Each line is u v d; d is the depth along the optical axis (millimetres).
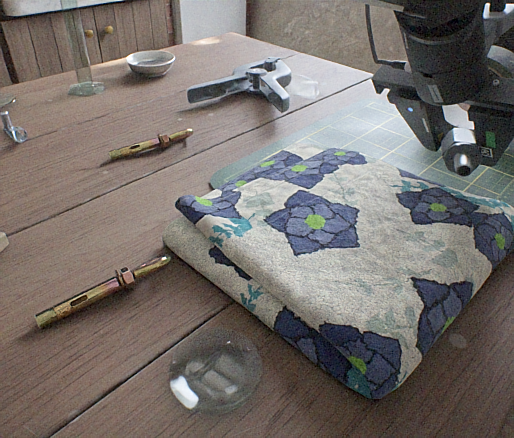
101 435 258
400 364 268
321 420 266
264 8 2442
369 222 374
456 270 323
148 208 447
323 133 583
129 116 632
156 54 814
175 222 394
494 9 370
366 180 429
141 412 270
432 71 334
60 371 293
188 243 374
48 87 727
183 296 349
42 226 422
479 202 394
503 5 364
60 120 620
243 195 419
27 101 677
